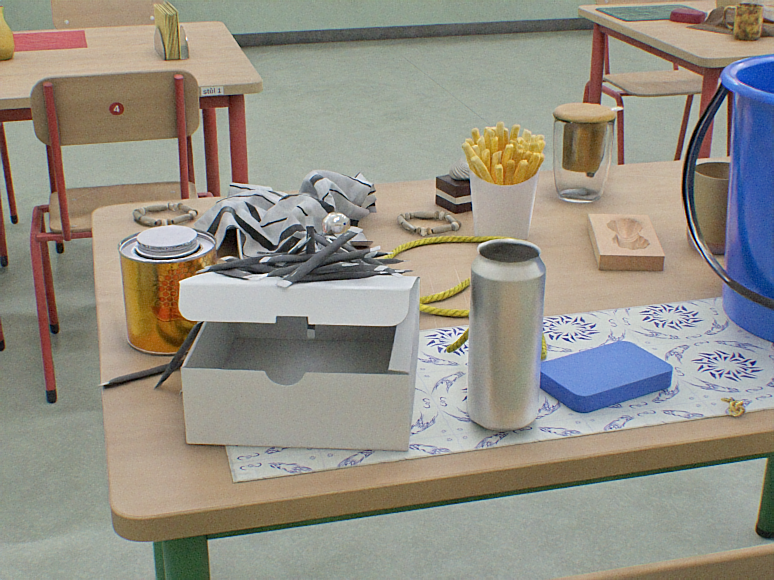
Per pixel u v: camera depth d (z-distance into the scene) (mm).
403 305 985
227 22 6141
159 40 2900
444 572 2024
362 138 4558
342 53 6043
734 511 2193
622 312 1308
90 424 2498
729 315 1288
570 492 2255
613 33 3486
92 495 2244
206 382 1017
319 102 5087
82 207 2648
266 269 1073
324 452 1031
